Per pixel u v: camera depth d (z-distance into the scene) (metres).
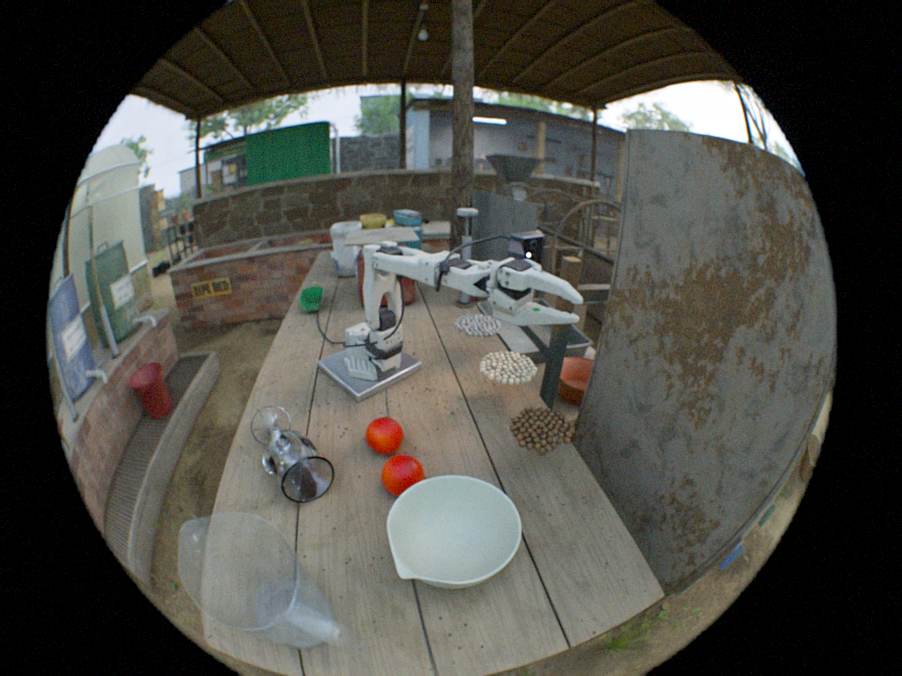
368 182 3.206
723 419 0.326
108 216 1.973
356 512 0.381
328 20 1.500
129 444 1.067
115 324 1.206
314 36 1.667
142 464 1.016
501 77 2.915
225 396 1.774
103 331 1.148
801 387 0.183
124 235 2.424
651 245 0.456
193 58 1.190
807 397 0.167
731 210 0.280
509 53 2.290
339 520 0.367
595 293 0.760
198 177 2.707
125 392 1.156
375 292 0.527
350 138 7.442
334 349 0.747
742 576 0.520
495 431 0.523
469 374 0.667
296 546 0.327
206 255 2.923
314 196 3.143
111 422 0.965
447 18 1.687
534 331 0.932
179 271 2.324
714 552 0.276
